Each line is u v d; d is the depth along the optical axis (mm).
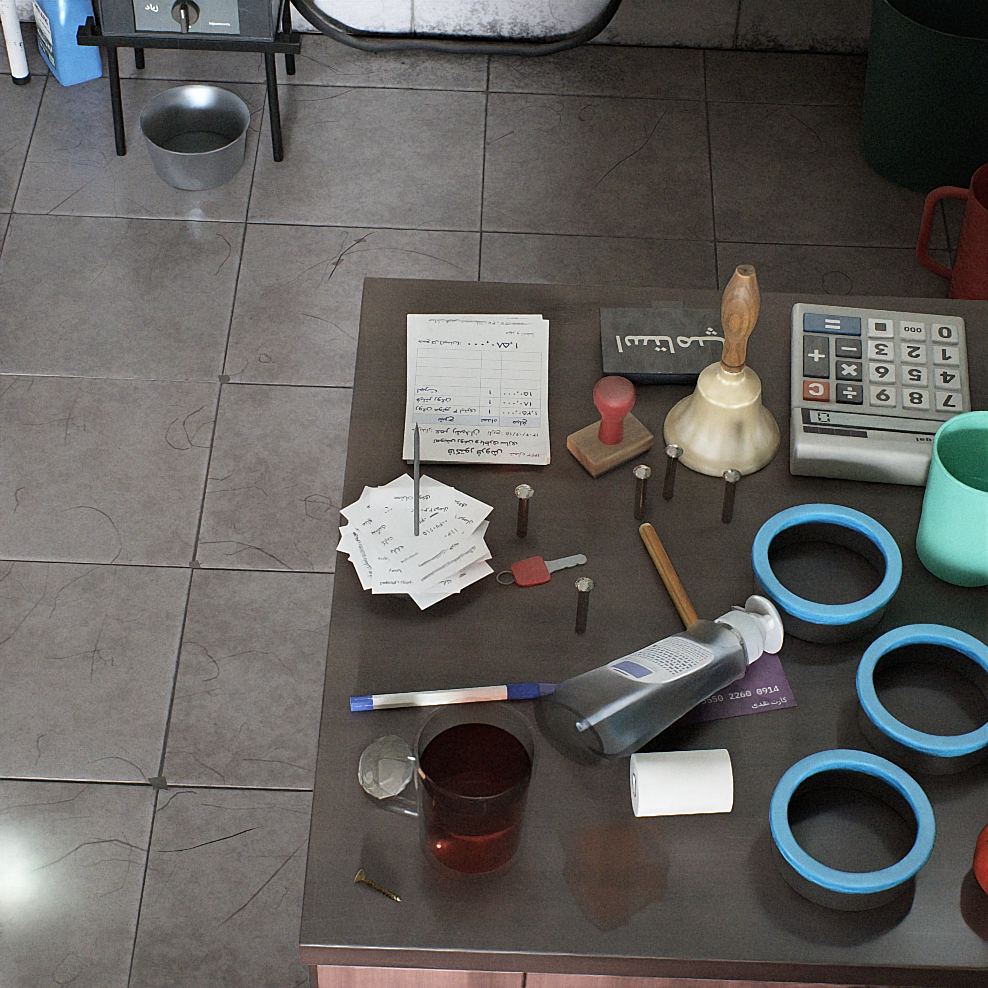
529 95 2938
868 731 1367
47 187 2783
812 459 1506
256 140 2858
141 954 2055
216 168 2761
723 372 1493
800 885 1291
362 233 2742
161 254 2705
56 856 2123
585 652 1414
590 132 2889
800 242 2755
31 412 2519
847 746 1370
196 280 2676
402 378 1575
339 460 2483
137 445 2489
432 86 2945
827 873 1267
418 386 1560
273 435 2506
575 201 2795
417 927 1275
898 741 1338
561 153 2858
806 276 2713
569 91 2946
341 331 2623
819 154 2873
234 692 2261
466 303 1630
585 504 1499
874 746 1368
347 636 1417
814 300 1643
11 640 2298
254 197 2782
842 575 1463
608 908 1286
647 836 1321
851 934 1280
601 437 1515
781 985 1290
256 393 2550
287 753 2212
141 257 2700
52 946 2058
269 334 2616
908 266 2731
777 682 1401
